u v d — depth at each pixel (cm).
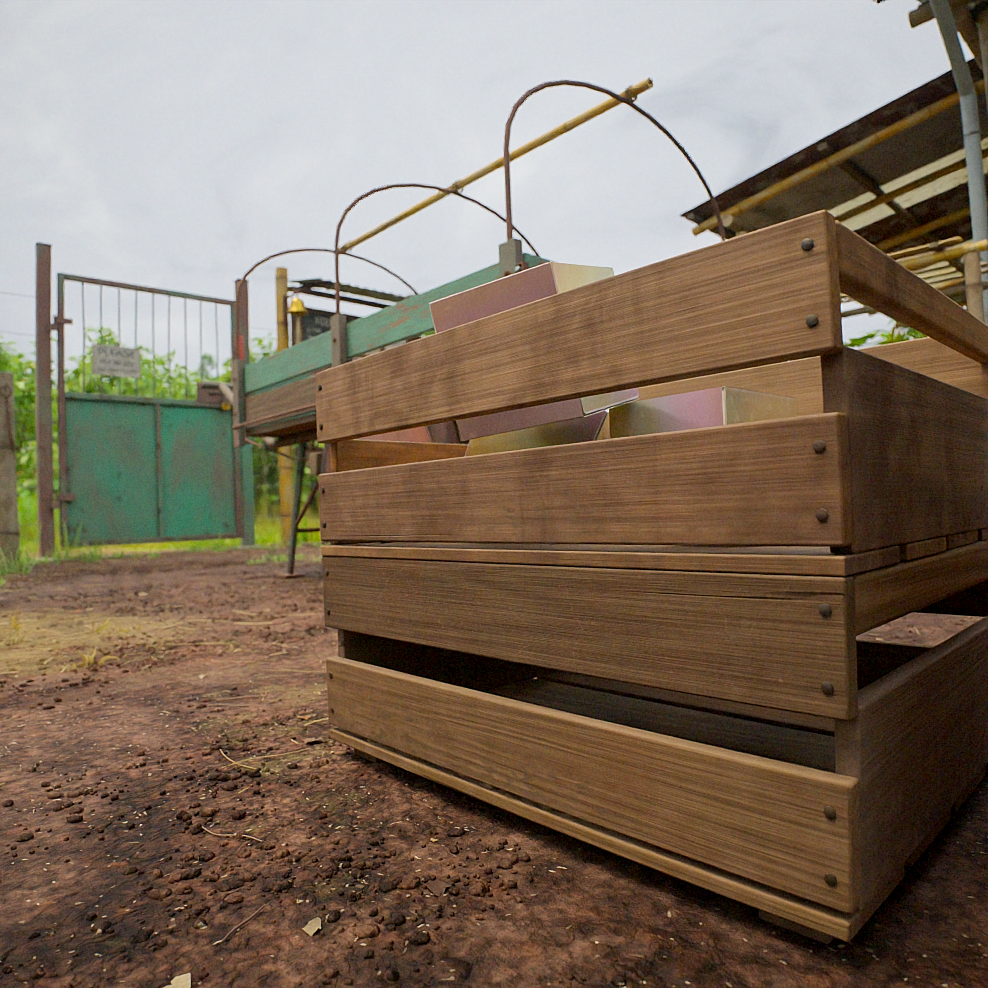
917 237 656.5
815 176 524.2
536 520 43.1
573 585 41.0
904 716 34.6
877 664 58.7
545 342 42.3
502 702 45.6
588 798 40.3
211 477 495.9
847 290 33.1
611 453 38.9
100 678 93.2
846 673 29.8
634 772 38.0
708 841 34.7
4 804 50.7
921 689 36.6
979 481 47.0
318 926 35.1
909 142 489.5
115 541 449.0
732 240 33.4
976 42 351.4
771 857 32.3
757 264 32.5
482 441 63.0
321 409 61.5
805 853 31.1
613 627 38.9
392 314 181.0
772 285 32.0
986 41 332.0
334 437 60.0
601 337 39.3
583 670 40.5
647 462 37.2
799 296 31.1
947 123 470.7
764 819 32.5
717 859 34.3
